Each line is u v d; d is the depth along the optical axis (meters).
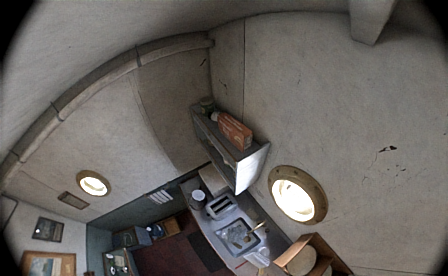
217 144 0.616
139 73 0.412
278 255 0.665
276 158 0.529
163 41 0.368
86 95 0.192
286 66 0.270
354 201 0.187
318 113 0.259
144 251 1.056
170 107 0.695
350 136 0.182
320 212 0.342
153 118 0.659
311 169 0.359
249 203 1.087
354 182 0.189
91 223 0.503
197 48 0.470
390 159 0.073
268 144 0.514
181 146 0.962
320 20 0.088
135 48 0.293
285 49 0.232
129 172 0.732
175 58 0.492
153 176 0.945
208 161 1.309
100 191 0.555
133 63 0.303
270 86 0.373
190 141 0.990
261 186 0.785
